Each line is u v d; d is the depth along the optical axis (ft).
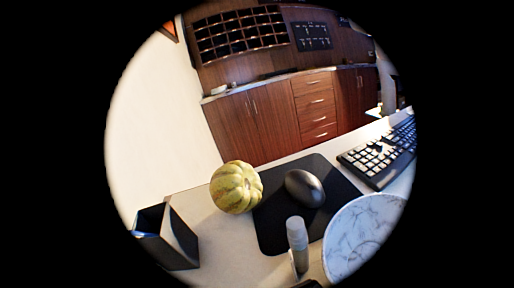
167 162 1.499
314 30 4.992
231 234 0.749
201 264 0.591
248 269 0.546
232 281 0.495
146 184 1.005
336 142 1.278
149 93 1.398
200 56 4.118
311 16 4.721
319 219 0.687
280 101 4.613
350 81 4.809
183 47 3.498
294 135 5.178
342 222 0.501
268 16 3.916
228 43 4.097
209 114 4.309
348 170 0.935
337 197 0.769
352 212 0.510
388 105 1.947
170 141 1.725
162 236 0.448
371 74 4.857
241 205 0.727
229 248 0.669
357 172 0.827
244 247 0.661
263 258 0.586
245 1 4.044
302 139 5.308
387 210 0.454
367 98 5.256
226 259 0.611
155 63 1.617
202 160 2.845
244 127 4.699
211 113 4.311
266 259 0.579
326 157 1.135
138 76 1.157
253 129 4.787
